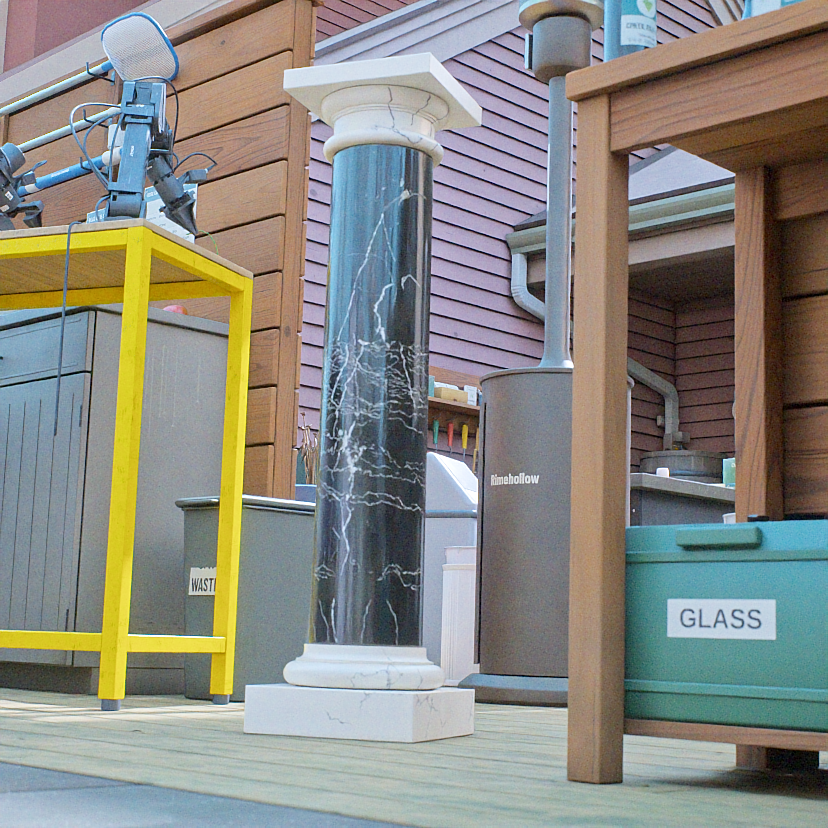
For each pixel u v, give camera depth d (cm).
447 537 549.1
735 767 181.0
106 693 265.9
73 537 329.3
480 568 365.7
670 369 922.9
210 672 318.9
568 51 383.5
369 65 229.4
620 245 167.4
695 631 156.7
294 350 365.8
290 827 114.5
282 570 325.1
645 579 162.0
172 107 406.1
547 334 378.1
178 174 399.8
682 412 918.7
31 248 288.1
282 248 365.8
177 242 290.0
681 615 158.2
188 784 143.0
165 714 261.4
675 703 157.3
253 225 373.6
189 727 229.1
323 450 228.5
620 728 159.8
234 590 307.0
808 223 192.1
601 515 160.8
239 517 309.9
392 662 218.2
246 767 163.5
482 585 363.8
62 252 287.3
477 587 366.2
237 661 315.7
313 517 332.3
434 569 549.2
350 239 230.7
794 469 188.7
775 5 173.3
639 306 905.7
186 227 353.7
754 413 187.6
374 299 227.9
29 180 347.0
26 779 144.1
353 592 220.8
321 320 714.1
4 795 129.7
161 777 148.9
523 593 353.0
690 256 752.3
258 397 362.8
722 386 901.2
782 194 191.6
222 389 362.5
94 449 334.7
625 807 135.6
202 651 294.7
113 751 179.0
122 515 270.5
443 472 553.9
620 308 166.3
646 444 897.9
